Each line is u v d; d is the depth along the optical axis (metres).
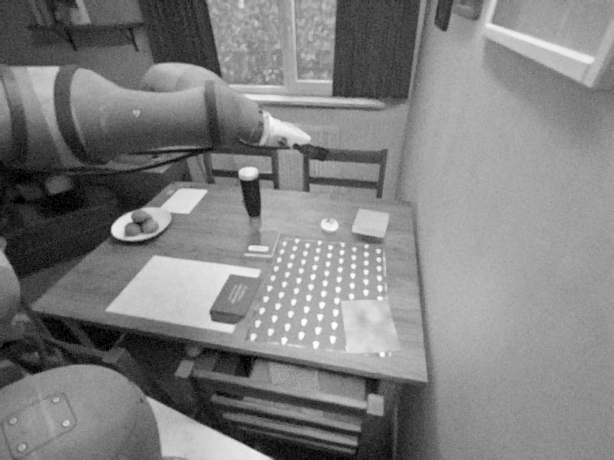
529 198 0.415
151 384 0.775
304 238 1.229
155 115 0.448
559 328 0.326
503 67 0.552
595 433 0.265
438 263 0.870
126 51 2.336
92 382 0.336
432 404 0.779
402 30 1.826
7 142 0.381
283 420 0.719
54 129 0.403
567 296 0.319
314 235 1.243
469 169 0.683
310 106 2.303
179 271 1.096
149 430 0.362
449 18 1.076
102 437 0.304
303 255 1.149
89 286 1.049
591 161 0.305
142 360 1.128
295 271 1.084
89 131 0.427
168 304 0.979
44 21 2.193
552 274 0.348
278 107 2.356
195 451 0.640
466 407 0.556
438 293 0.835
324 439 0.769
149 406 0.386
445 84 1.031
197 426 0.678
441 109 1.053
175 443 0.653
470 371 0.555
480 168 0.615
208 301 0.985
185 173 2.752
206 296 1.001
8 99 0.369
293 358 0.830
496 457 0.430
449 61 1.007
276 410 0.709
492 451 0.443
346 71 2.012
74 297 1.012
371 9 1.824
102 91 0.425
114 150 0.462
